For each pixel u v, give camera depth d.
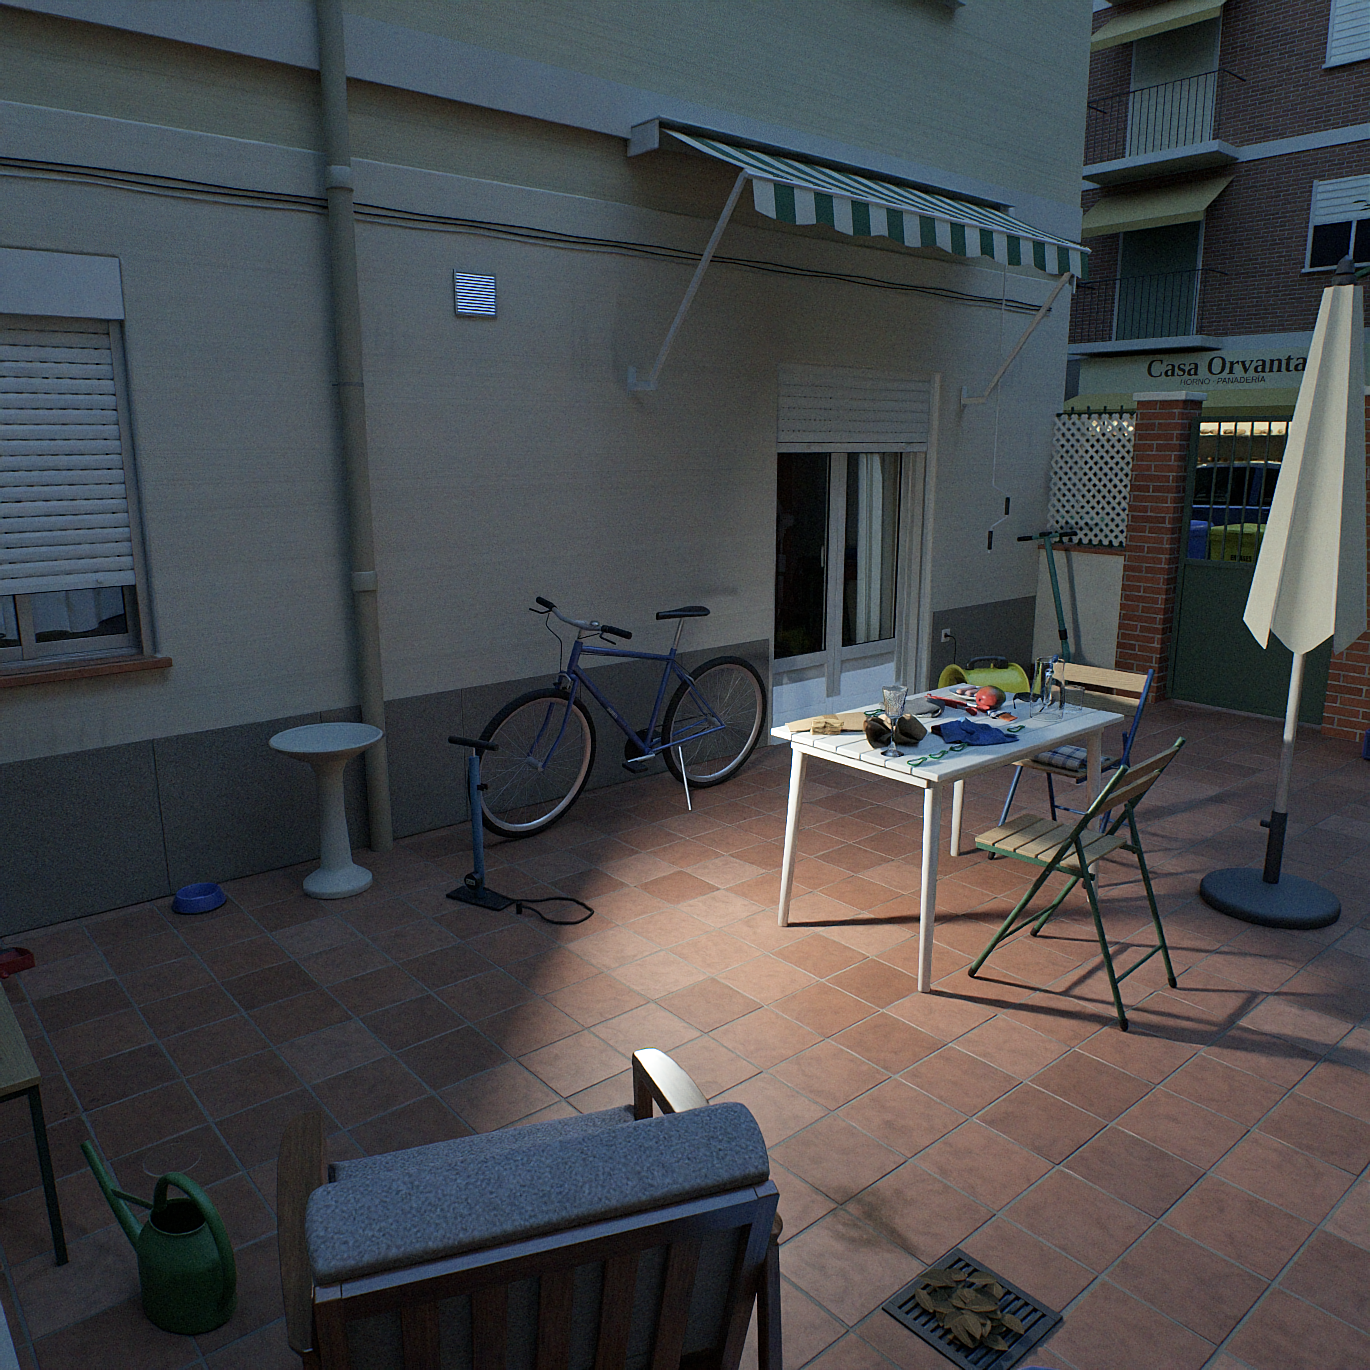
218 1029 3.108
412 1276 1.253
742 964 3.509
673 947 3.628
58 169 3.415
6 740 3.596
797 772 3.644
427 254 4.276
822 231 5.693
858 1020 3.160
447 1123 2.679
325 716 4.318
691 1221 1.367
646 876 4.224
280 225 3.892
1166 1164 2.511
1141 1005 3.236
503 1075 2.884
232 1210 2.364
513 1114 2.715
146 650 3.887
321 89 3.855
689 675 5.018
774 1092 2.809
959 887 4.112
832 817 4.890
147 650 3.890
